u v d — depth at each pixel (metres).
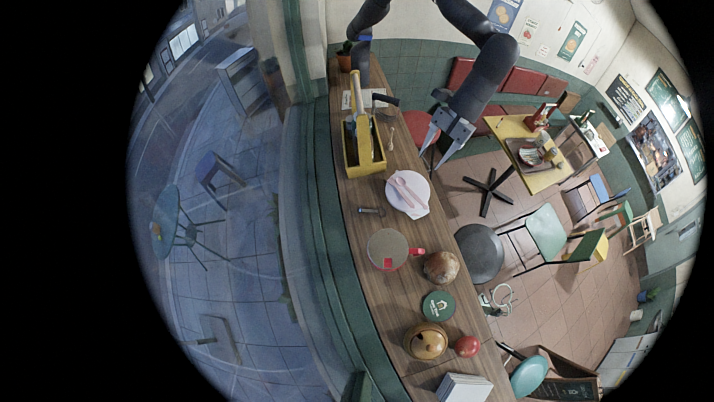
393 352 0.359
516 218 1.713
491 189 1.737
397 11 0.868
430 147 1.967
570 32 1.159
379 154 0.658
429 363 0.350
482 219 1.651
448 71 1.436
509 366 0.935
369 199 0.578
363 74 0.791
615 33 1.041
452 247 0.544
